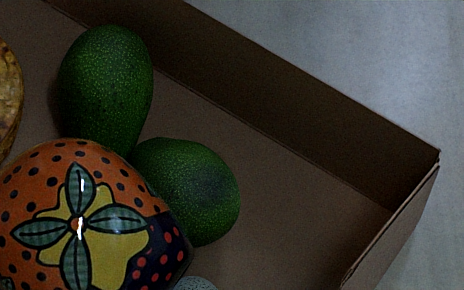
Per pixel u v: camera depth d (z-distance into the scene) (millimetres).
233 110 771
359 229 737
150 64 734
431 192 755
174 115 776
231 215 681
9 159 756
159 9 725
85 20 803
